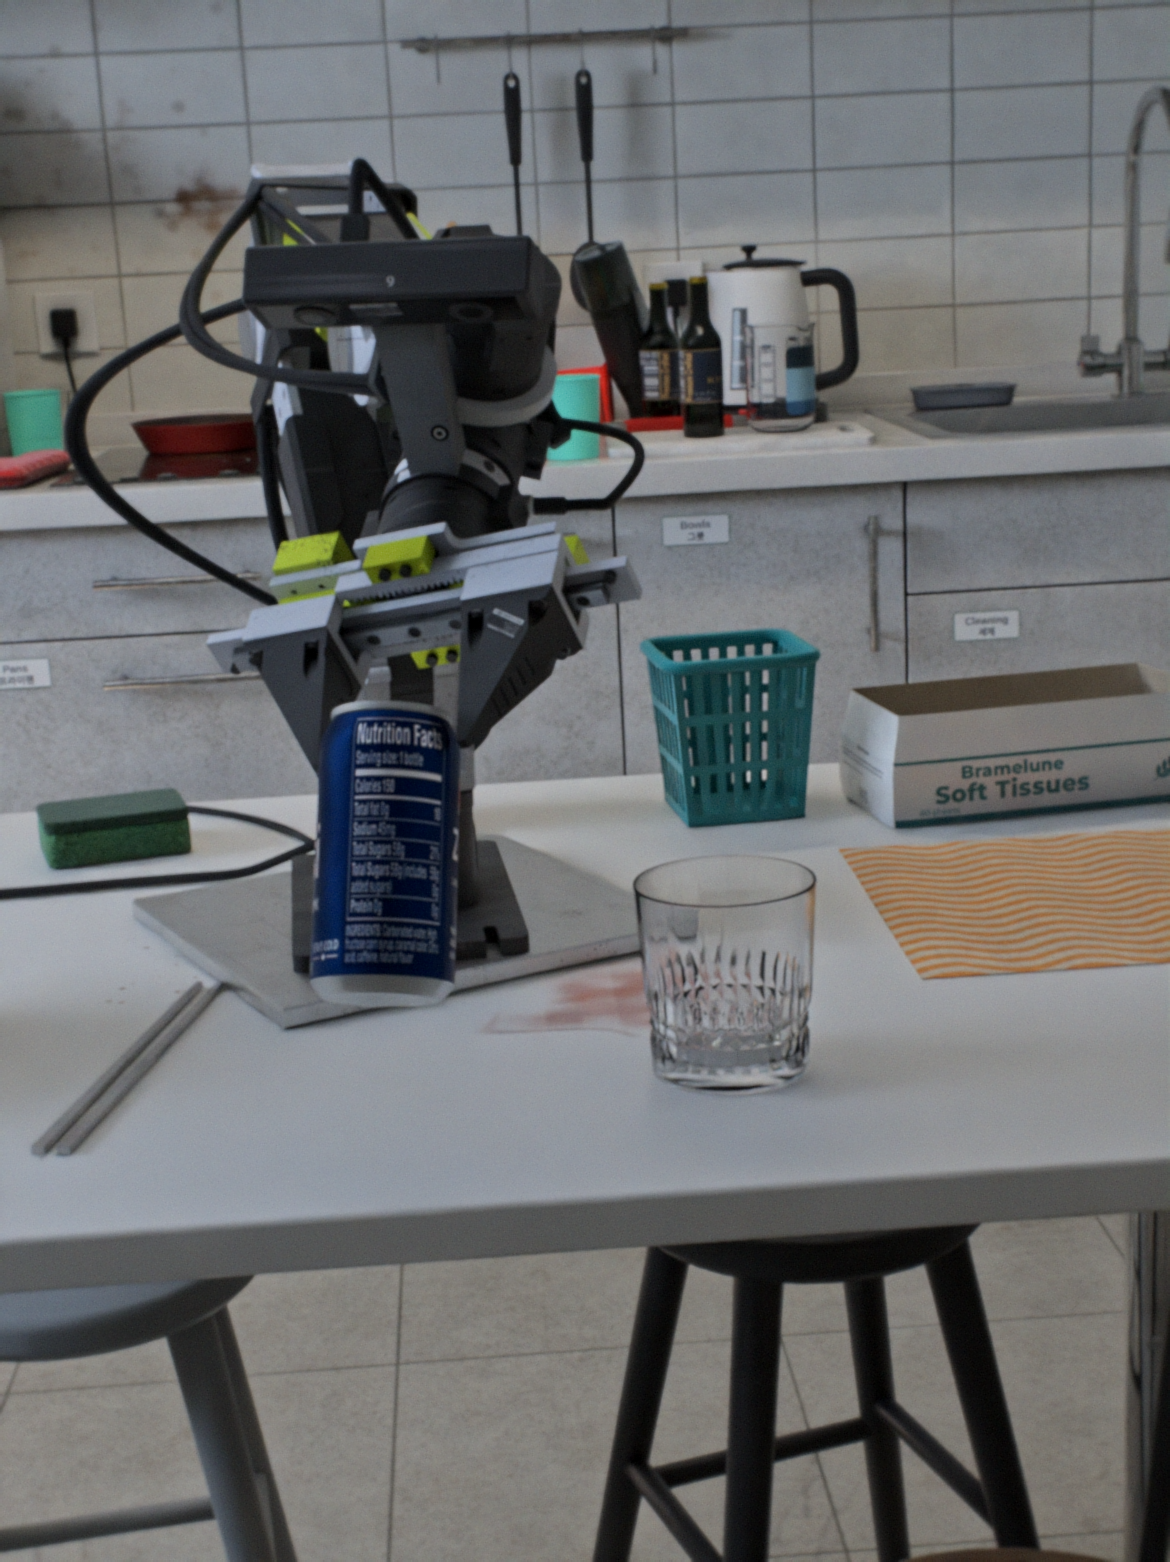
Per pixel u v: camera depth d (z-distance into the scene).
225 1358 1.750
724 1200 0.946
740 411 3.029
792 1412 2.223
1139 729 1.504
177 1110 1.061
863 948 1.247
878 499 2.791
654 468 2.725
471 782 1.278
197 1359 1.564
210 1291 1.551
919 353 3.329
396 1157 0.993
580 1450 2.173
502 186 3.239
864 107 3.242
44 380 3.263
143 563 2.754
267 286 0.953
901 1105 1.024
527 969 1.224
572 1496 2.095
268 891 1.373
